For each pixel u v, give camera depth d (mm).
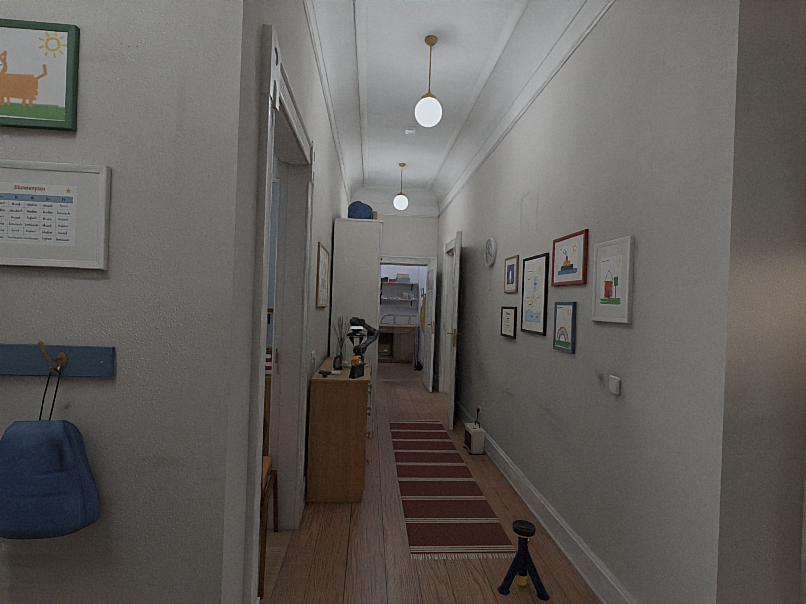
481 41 3092
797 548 1387
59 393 1199
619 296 1932
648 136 1790
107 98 1205
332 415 2848
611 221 2045
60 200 1182
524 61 3193
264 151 1458
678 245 1591
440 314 6882
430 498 2952
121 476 1214
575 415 2326
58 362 1178
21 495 1055
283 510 2490
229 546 1297
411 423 4781
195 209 1227
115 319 1210
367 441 4126
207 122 1228
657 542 1645
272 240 5547
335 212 4495
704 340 1452
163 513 1224
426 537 2456
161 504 1223
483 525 2614
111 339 1210
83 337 1203
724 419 1364
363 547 2342
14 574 1192
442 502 2897
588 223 2262
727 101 1393
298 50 2107
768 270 1374
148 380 1218
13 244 1174
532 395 2939
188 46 1223
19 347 1173
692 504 1478
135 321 1215
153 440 1220
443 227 6904
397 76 3612
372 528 2542
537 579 2010
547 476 2651
